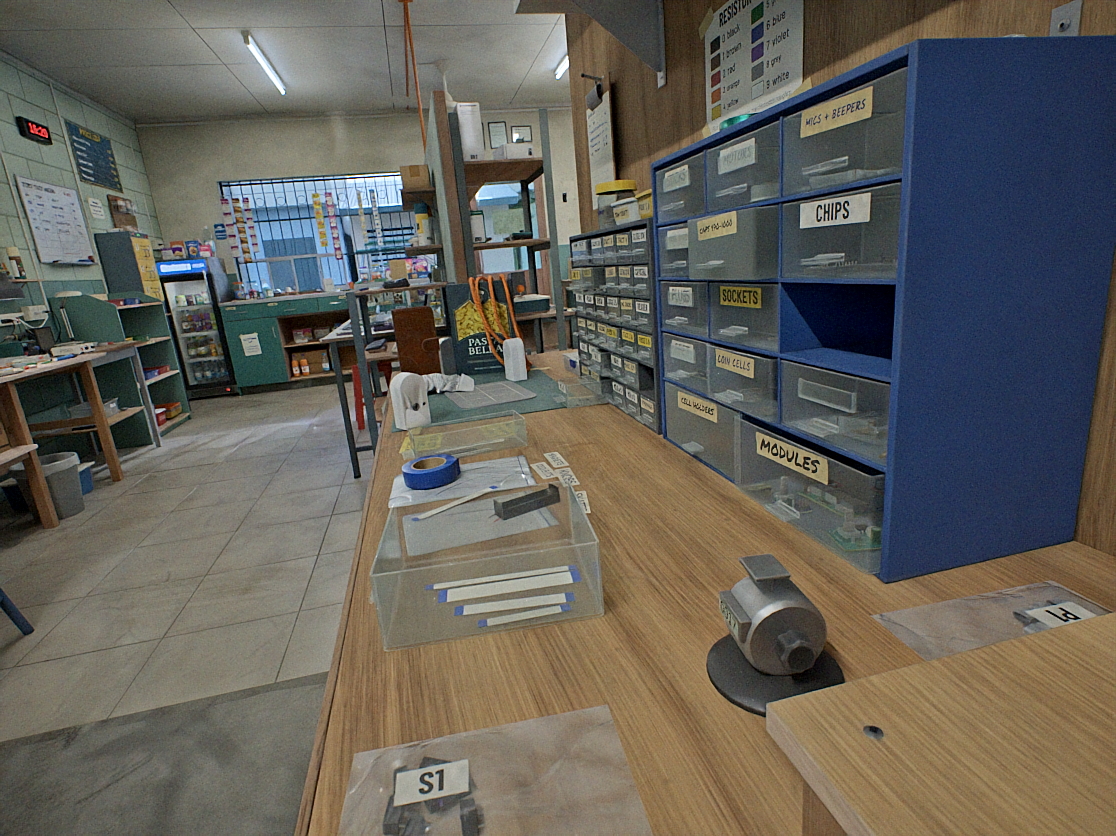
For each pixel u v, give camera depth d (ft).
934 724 0.633
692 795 0.804
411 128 20.370
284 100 18.085
